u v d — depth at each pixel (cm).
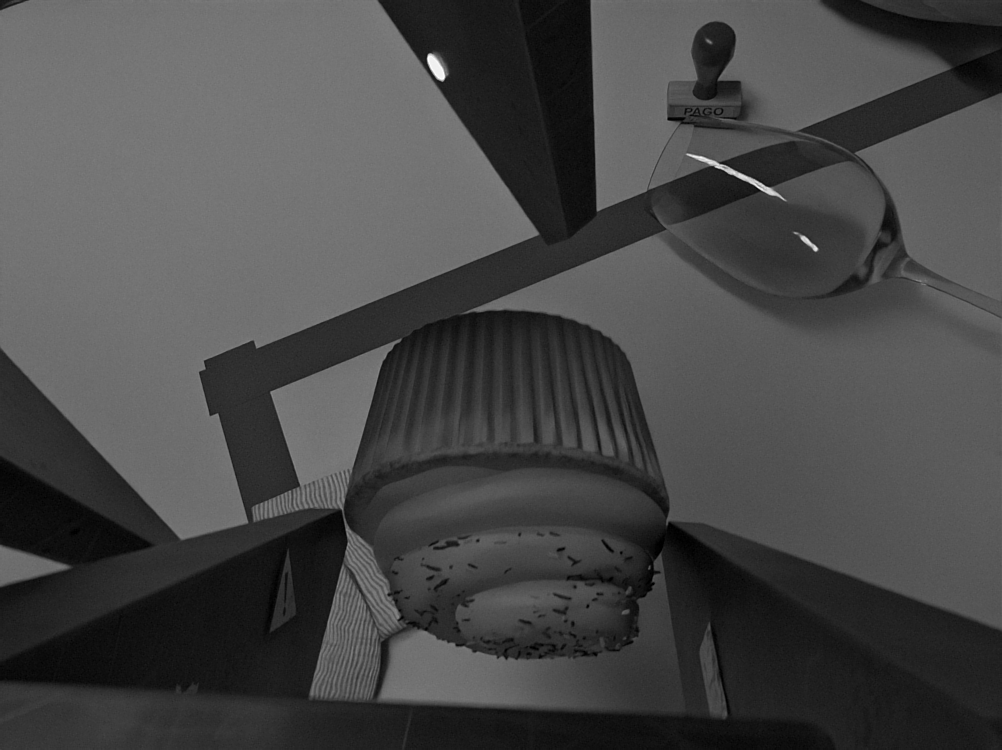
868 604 7.5
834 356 39.7
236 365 43.4
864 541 35.3
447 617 12.9
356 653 34.3
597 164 47.2
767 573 8.9
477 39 10.3
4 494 8.4
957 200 43.2
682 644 12.4
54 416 10.6
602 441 12.3
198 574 7.8
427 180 48.2
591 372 13.1
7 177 52.4
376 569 36.4
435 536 12.0
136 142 52.6
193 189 50.0
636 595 13.2
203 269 46.9
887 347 39.6
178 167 51.0
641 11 53.0
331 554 13.5
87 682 5.9
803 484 36.8
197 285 46.4
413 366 13.5
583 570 11.6
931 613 7.2
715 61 43.3
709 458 37.9
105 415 42.9
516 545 11.5
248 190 49.4
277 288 45.6
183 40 57.0
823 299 41.3
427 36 11.5
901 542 35.1
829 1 51.5
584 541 11.6
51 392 44.0
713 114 47.0
